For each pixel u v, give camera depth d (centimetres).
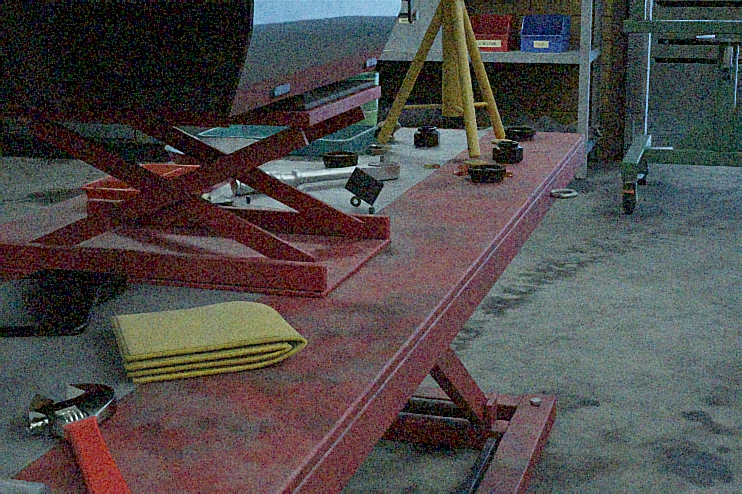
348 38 111.9
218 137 190.8
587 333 257.9
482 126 483.1
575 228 355.5
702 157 384.4
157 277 115.6
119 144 481.2
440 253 126.8
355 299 110.4
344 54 113.1
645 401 218.6
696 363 238.3
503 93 477.2
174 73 107.2
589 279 300.2
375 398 89.8
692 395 221.3
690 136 386.1
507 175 169.0
